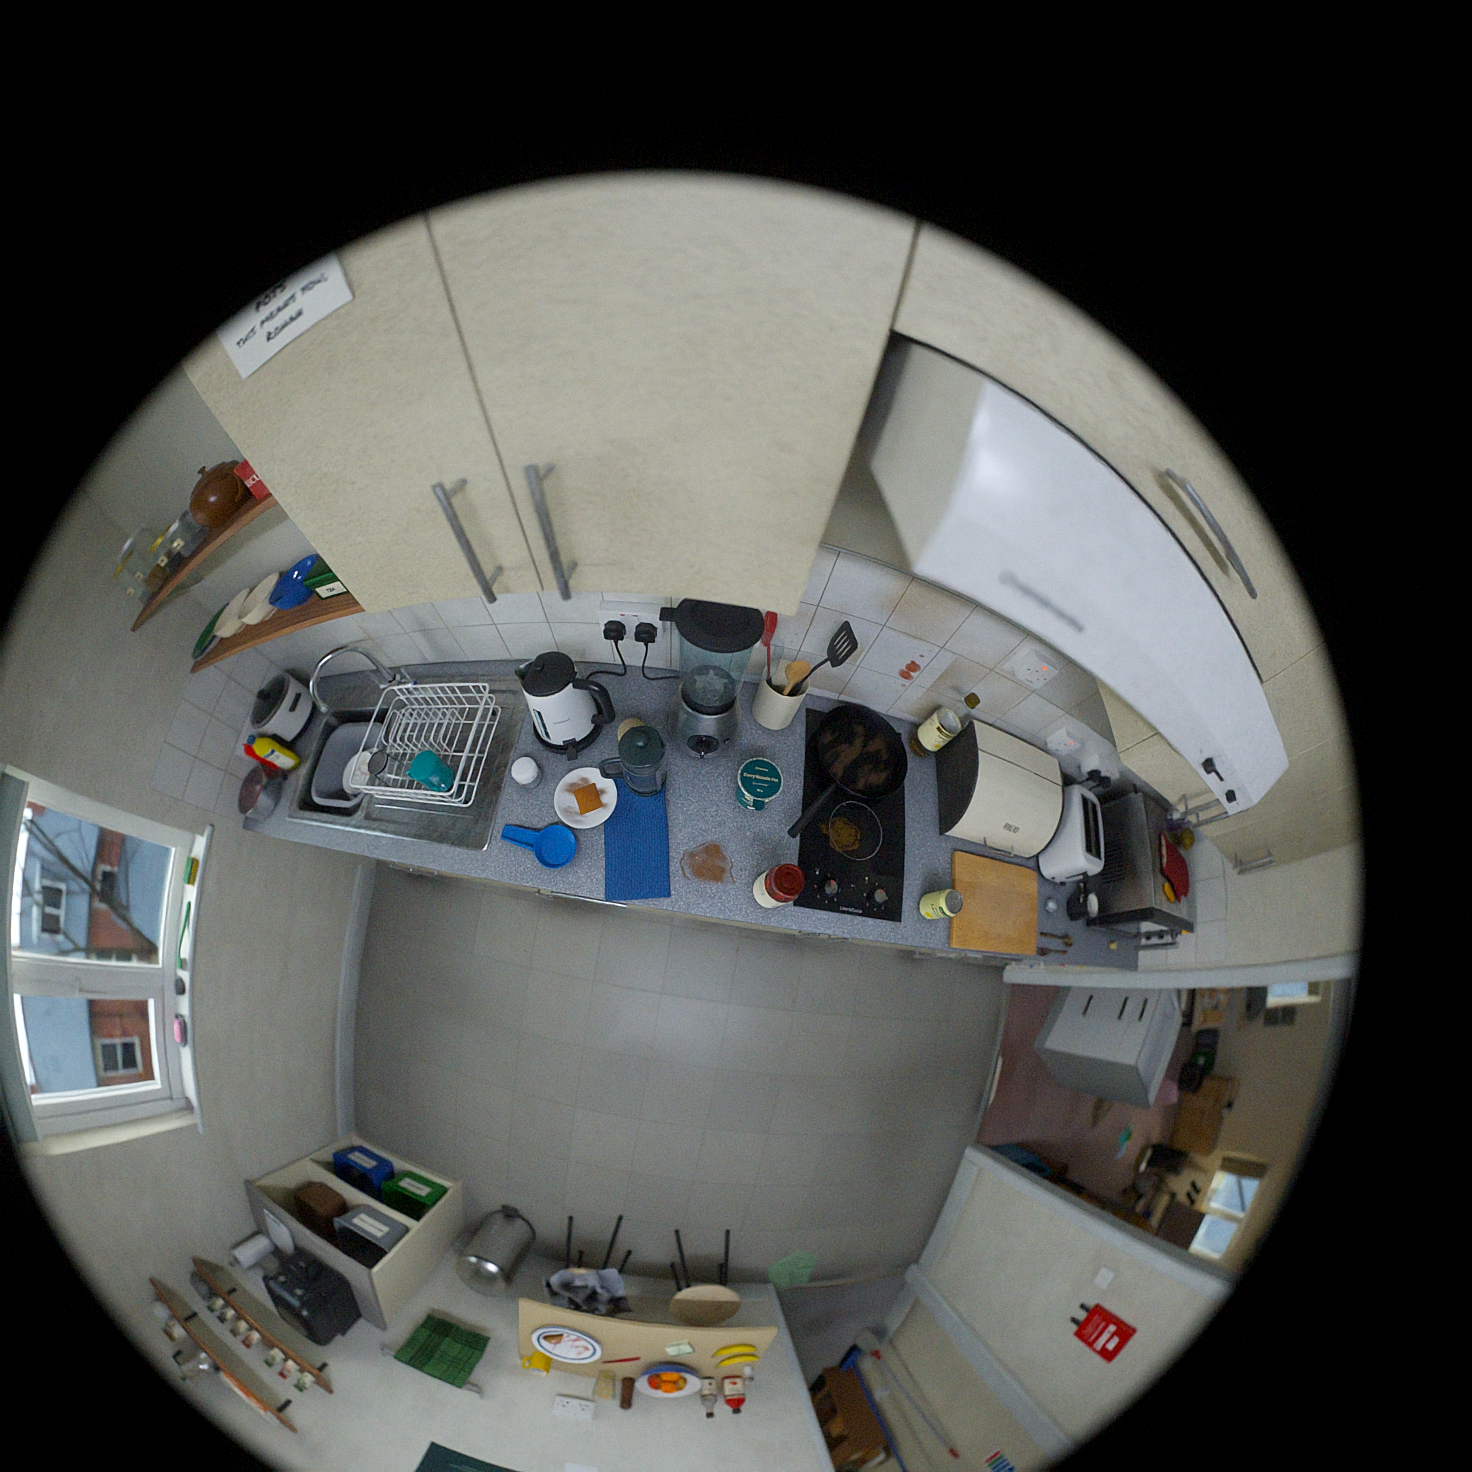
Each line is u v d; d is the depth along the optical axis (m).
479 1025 1.720
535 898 1.812
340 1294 0.590
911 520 0.147
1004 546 0.111
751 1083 1.662
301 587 0.457
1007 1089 1.583
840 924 0.873
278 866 1.176
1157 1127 1.308
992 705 0.758
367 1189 1.455
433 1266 1.140
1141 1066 0.820
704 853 0.904
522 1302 0.828
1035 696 0.651
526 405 0.155
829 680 0.896
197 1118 0.607
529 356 0.107
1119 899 0.693
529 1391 0.595
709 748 0.857
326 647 0.877
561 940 1.780
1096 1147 1.407
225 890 0.900
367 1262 0.942
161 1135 0.408
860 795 0.869
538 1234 1.526
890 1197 1.516
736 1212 1.544
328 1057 1.493
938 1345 0.797
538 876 0.902
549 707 0.780
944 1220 1.410
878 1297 1.364
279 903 1.198
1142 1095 0.808
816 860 0.892
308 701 0.958
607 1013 1.726
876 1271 1.415
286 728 0.909
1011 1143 1.500
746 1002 1.723
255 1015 1.040
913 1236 1.449
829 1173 1.566
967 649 0.627
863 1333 1.257
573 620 0.833
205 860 0.780
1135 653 0.109
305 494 0.176
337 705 1.008
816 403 0.136
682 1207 1.557
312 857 1.378
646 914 1.793
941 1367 0.645
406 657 0.982
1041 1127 1.510
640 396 0.154
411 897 1.823
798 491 0.225
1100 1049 1.096
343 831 0.934
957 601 0.520
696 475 0.229
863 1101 1.626
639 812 0.917
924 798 0.919
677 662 0.955
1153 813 0.589
